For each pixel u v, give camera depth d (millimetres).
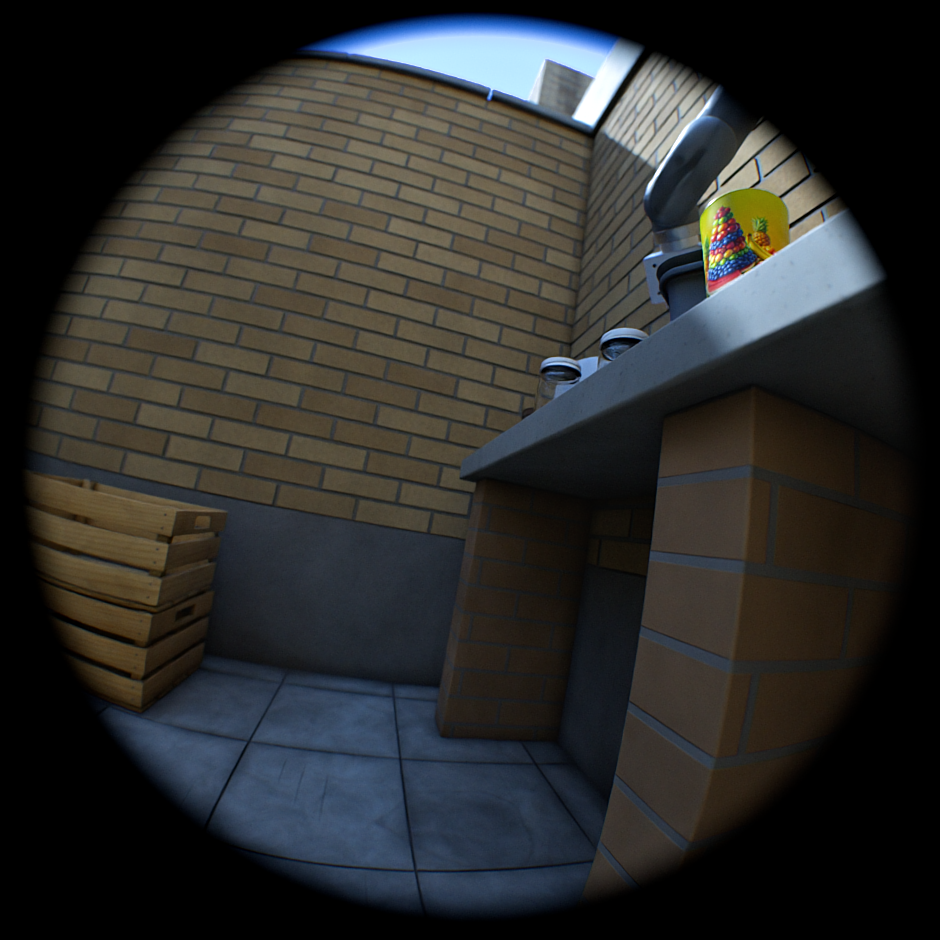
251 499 1108
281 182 1234
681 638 282
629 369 358
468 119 1441
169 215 1130
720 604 255
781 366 236
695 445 312
